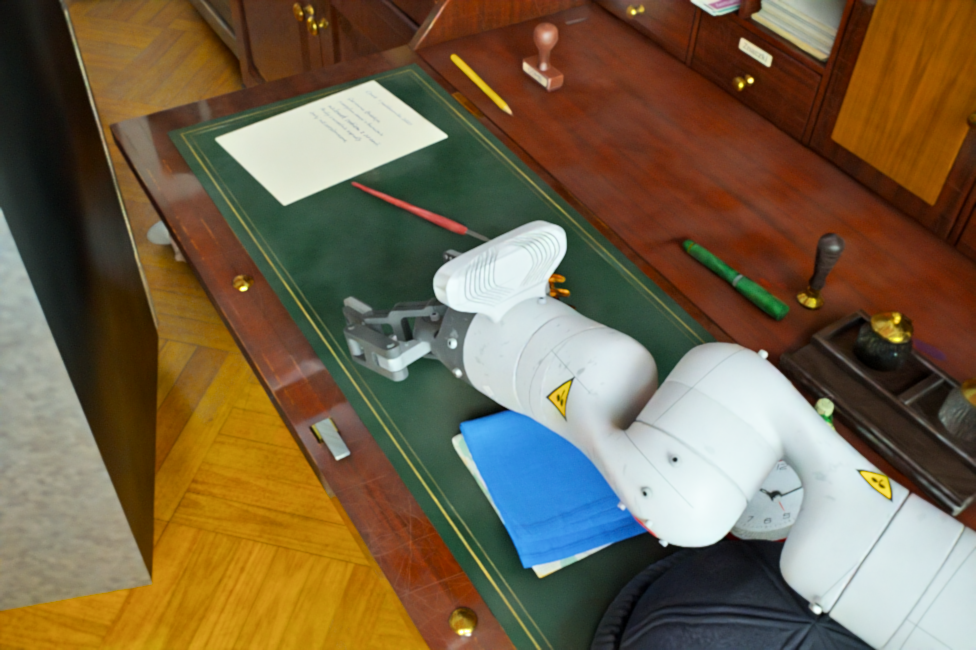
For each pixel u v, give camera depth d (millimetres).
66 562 1328
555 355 539
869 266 936
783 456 479
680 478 452
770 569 555
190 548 1542
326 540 1563
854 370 805
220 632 1441
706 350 483
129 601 1471
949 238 961
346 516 715
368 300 874
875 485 436
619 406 525
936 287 918
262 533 1567
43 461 1177
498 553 690
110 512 1275
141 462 1453
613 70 1189
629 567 685
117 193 1559
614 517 706
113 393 1319
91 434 1164
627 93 1151
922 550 414
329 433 755
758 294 876
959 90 890
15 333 1030
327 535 1570
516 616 655
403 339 668
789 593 538
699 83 1175
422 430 768
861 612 423
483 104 1119
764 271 924
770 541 595
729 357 472
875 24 942
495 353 573
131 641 1425
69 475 1206
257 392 1785
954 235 954
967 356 852
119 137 1046
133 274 1598
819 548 429
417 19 1453
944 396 799
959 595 403
